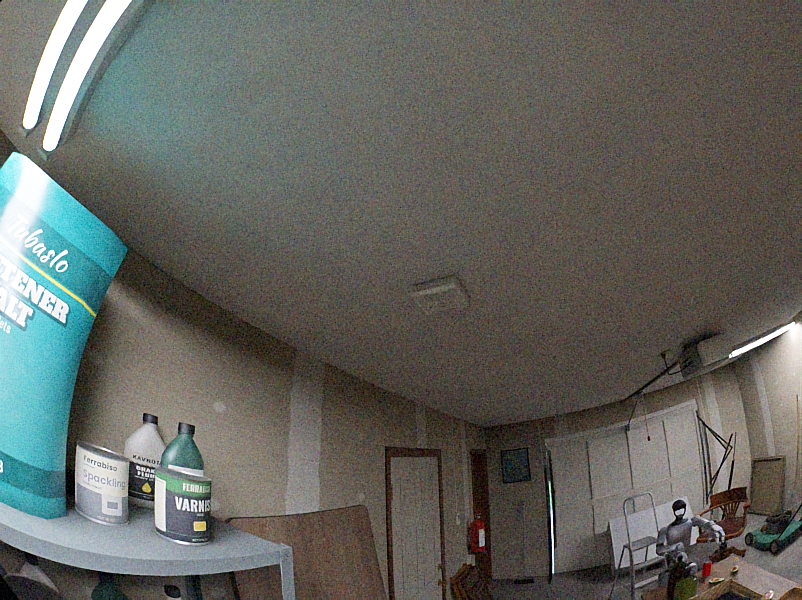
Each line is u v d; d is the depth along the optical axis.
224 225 0.556
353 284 0.769
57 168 0.311
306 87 0.341
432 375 1.516
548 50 0.296
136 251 0.592
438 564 1.716
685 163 0.417
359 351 1.188
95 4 0.096
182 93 0.303
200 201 0.492
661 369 2.080
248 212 0.533
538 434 3.849
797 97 0.169
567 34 0.271
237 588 0.444
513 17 0.262
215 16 0.222
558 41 0.282
